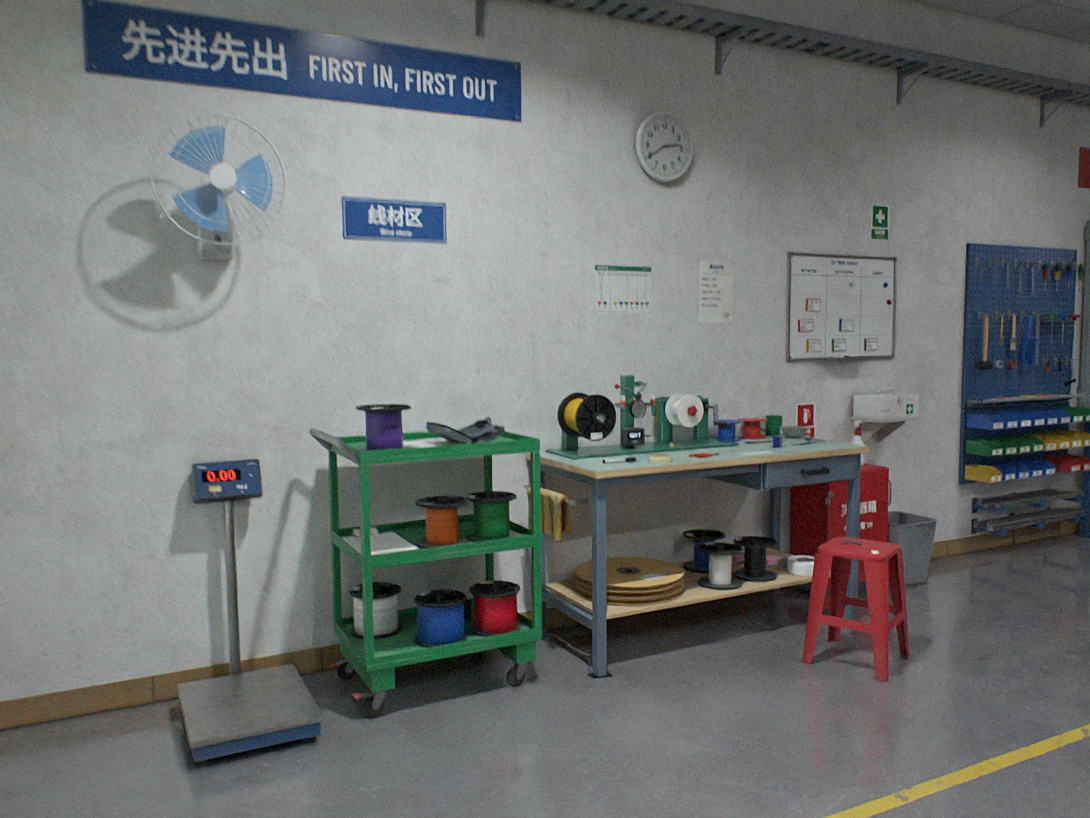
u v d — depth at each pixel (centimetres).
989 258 492.4
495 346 358.8
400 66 331.4
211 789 247.9
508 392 363.1
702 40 394.6
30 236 280.7
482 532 313.0
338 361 329.5
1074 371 540.6
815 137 429.7
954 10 466.3
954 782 247.7
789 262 426.2
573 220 371.1
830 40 405.6
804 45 408.0
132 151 292.3
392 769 258.4
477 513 313.7
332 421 330.1
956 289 485.3
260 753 269.2
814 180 431.5
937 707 297.6
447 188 344.2
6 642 286.1
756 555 374.7
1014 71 466.8
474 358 354.9
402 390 341.9
